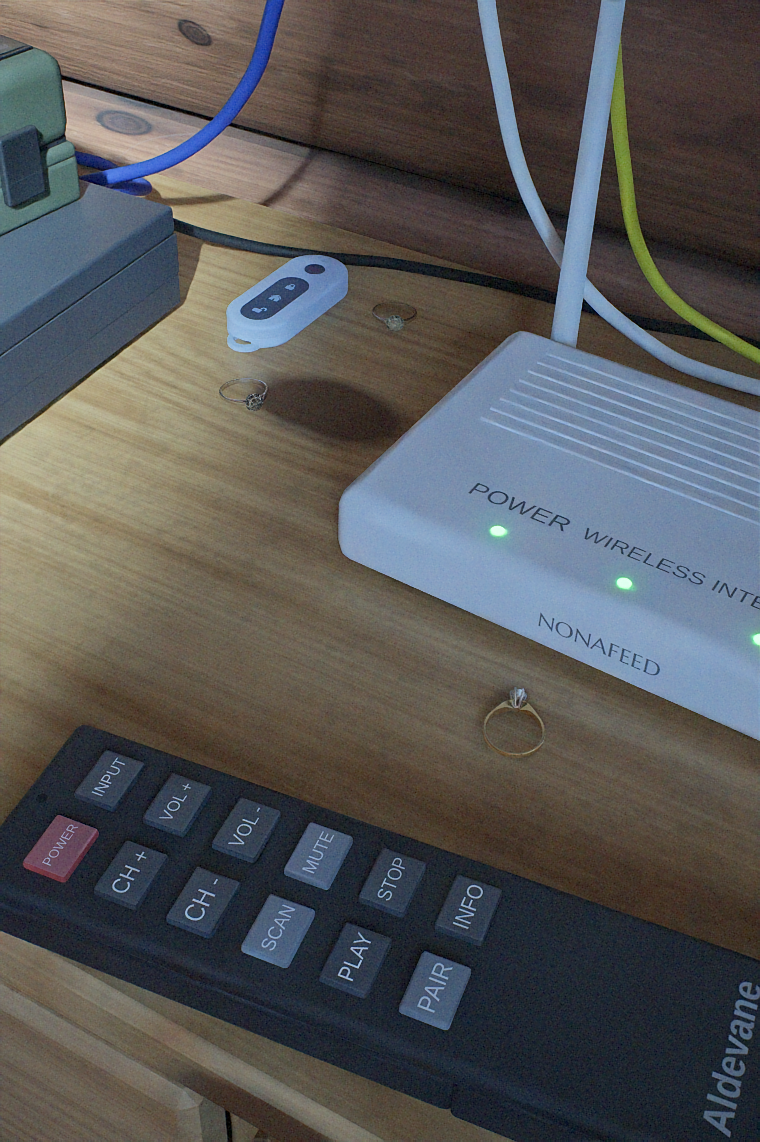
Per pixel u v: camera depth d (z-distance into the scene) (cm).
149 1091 32.5
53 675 39.6
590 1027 29.4
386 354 53.3
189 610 41.9
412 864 32.2
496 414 44.9
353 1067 30.2
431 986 29.7
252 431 49.1
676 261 60.4
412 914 31.4
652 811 36.6
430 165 62.8
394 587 43.0
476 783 37.1
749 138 52.7
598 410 45.3
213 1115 33.7
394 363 52.9
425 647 41.0
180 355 52.7
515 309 56.3
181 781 33.8
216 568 43.4
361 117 61.9
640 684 39.0
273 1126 31.0
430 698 39.4
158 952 30.5
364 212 66.0
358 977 29.8
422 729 38.5
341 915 31.3
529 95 56.2
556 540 40.1
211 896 31.3
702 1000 30.0
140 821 33.1
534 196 48.9
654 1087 28.4
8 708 38.5
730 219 55.9
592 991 30.0
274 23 46.8
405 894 31.5
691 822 36.3
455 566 40.4
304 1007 29.6
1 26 69.5
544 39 54.5
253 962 30.3
